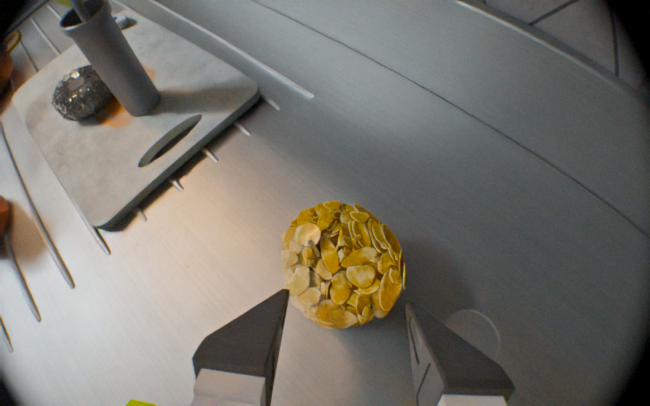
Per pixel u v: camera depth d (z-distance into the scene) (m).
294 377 0.213
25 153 0.336
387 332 0.222
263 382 0.101
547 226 0.248
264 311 0.136
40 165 0.325
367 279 0.179
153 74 0.351
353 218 0.197
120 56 0.263
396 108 0.314
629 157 0.210
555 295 0.223
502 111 0.275
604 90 0.195
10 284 0.262
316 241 0.190
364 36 0.331
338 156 0.292
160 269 0.254
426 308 0.227
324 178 0.283
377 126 0.305
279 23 0.391
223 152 0.311
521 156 0.279
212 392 0.096
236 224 0.268
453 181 0.272
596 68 0.192
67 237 0.281
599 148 0.226
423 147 0.290
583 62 0.195
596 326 0.209
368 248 0.189
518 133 0.278
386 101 0.319
